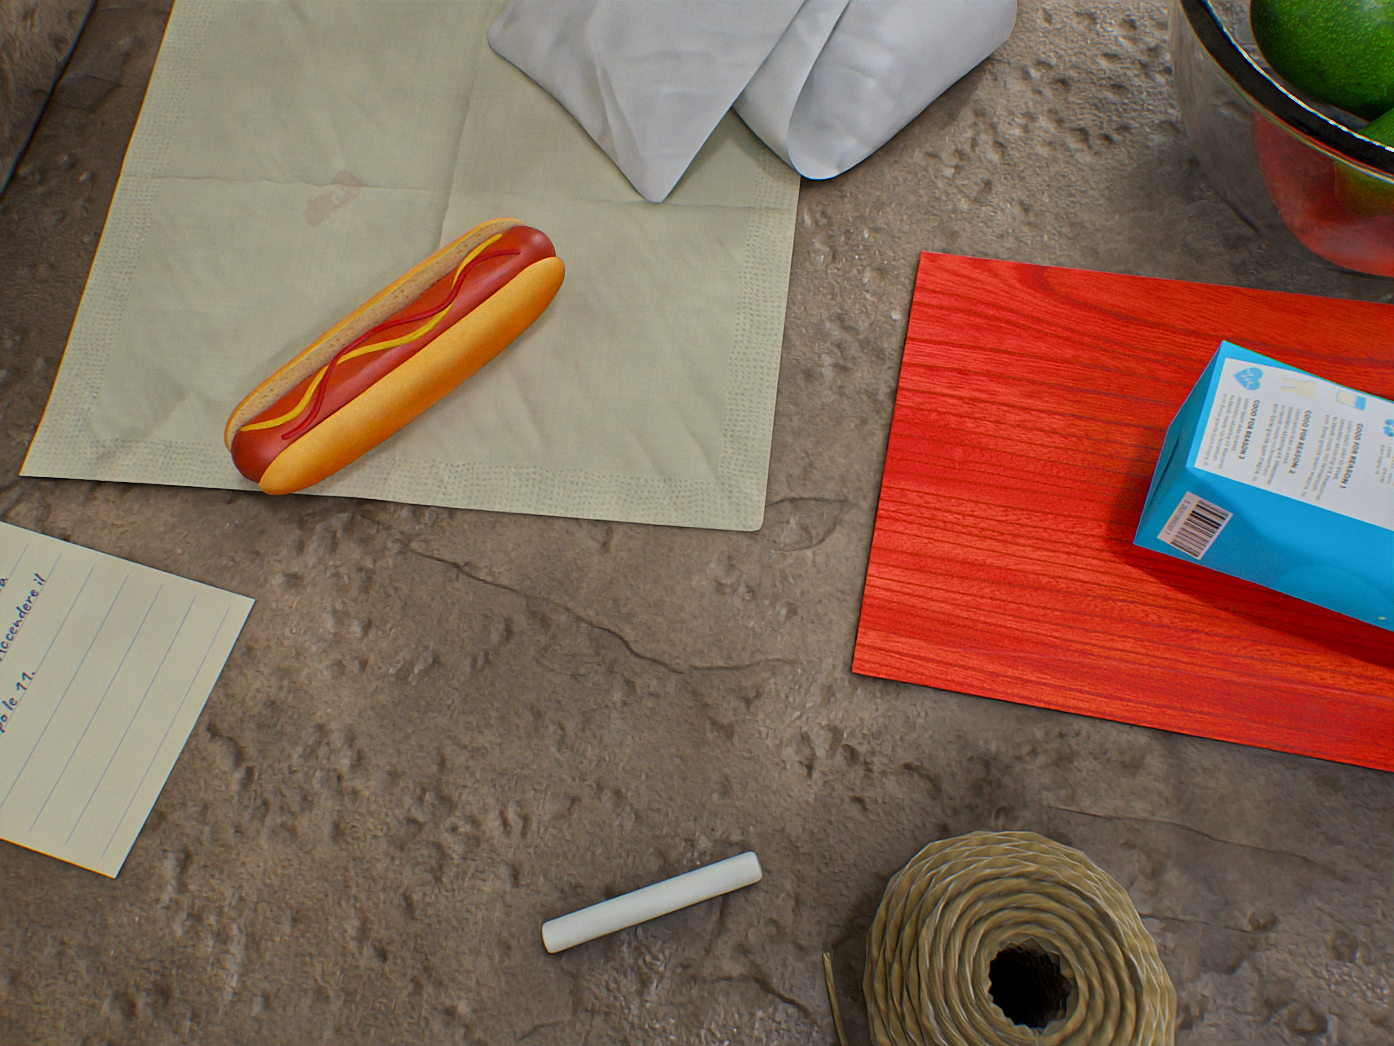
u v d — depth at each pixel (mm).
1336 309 485
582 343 508
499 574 472
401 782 444
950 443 476
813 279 512
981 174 525
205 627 471
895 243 515
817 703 443
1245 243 502
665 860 426
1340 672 432
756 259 516
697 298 512
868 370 494
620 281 518
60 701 465
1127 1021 335
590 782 438
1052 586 451
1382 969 398
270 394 474
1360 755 421
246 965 424
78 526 493
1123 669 437
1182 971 402
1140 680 435
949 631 447
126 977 426
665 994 410
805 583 461
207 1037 416
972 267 505
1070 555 455
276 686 461
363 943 424
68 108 575
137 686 465
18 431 512
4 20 542
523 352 507
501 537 478
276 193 547
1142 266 502
